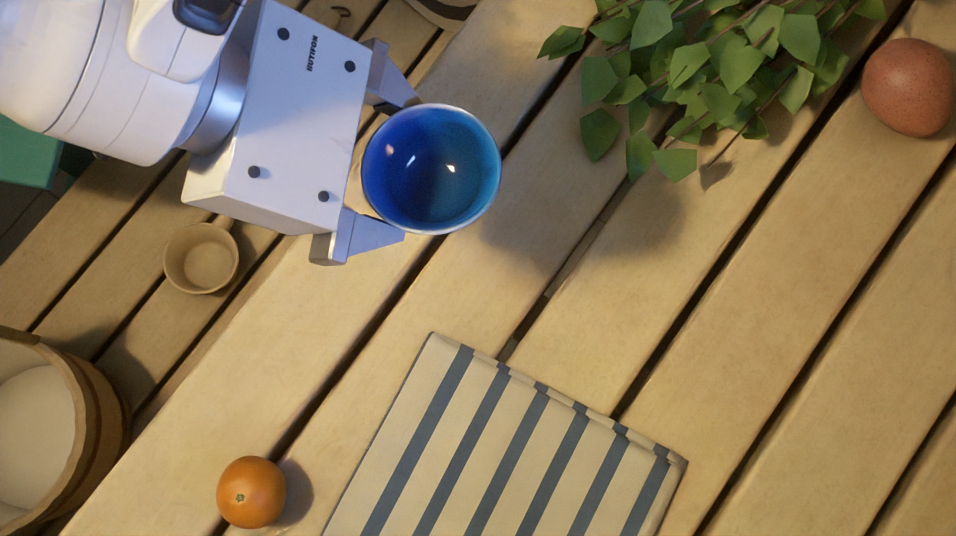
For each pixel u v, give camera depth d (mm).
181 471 661
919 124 671
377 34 1215
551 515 650
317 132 448
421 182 523
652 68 703
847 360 675
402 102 504
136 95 378
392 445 660
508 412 663
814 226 696
